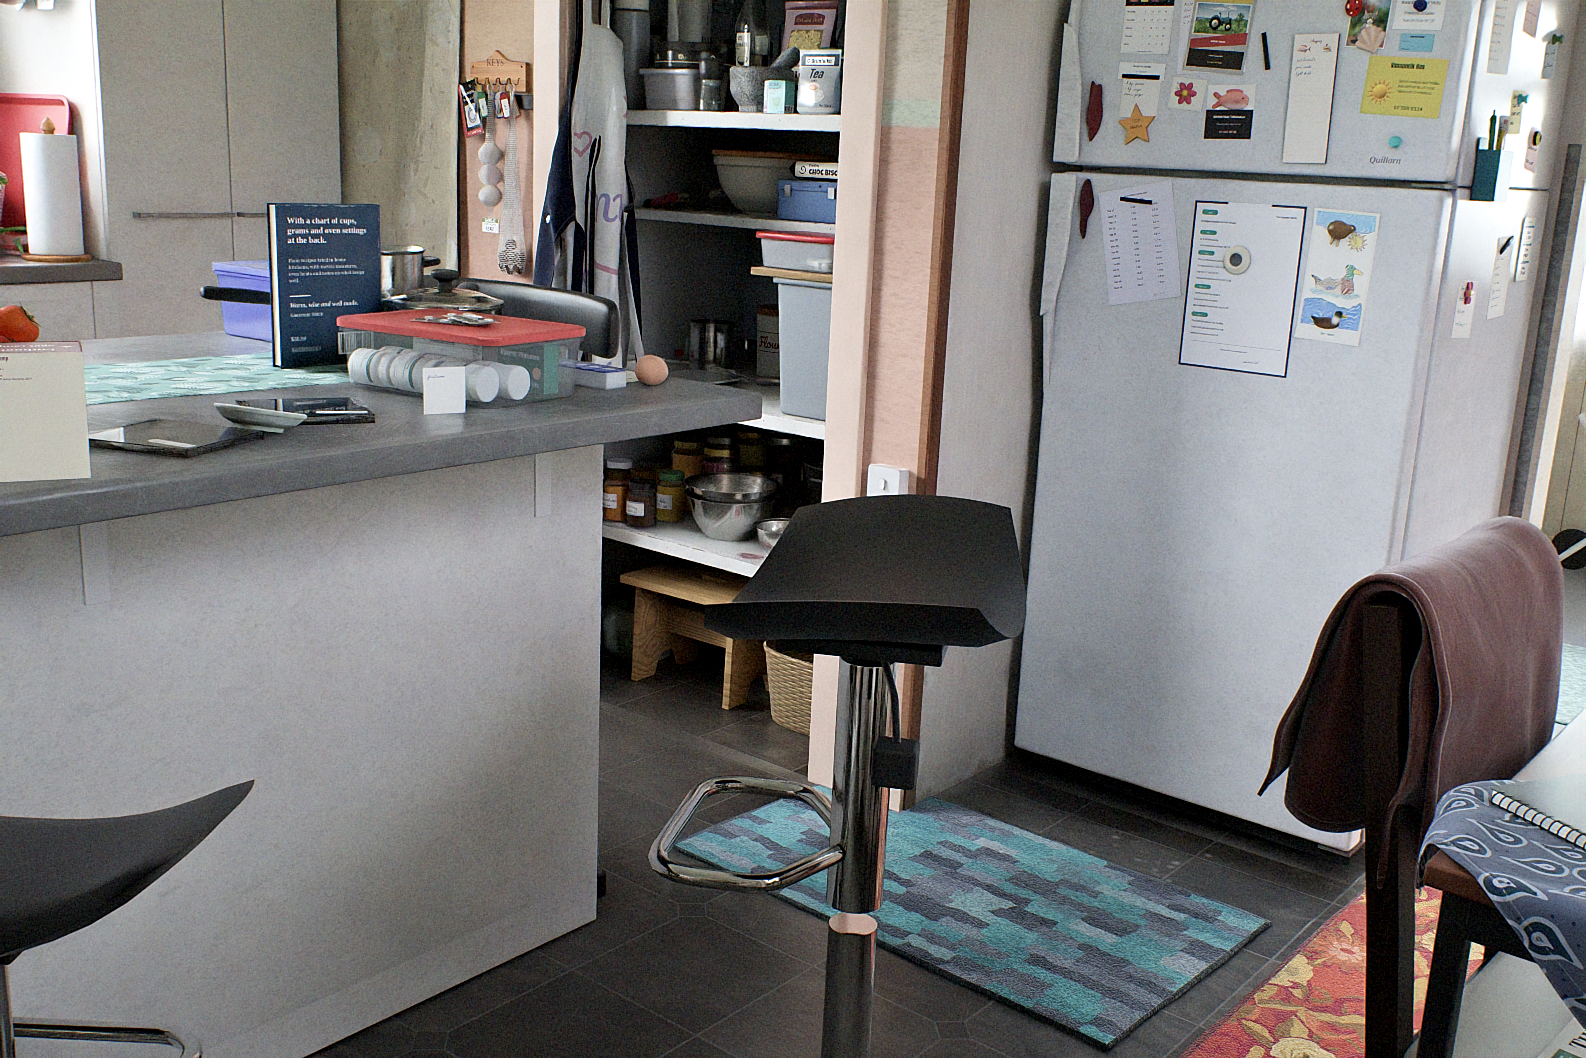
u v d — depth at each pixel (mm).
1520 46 2658
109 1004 1856
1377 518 2638
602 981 2332
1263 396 2734
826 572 1784
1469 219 2619
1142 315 2858
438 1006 2245
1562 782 1283
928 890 2657
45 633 1709
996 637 1537
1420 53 2475
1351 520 2668
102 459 1517
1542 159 2893
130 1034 1667
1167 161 2778
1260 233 2689
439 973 2265
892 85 2737
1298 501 2723
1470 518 2974
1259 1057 2199
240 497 1536
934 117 2691
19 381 1390
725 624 1529
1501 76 2608
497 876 2319
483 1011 2238
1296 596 2753
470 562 2163
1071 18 2830
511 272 3407
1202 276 2770
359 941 2137
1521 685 1439
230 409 1630
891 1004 2306
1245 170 2691
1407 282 2545
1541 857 1169
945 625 1474
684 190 3844
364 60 3698
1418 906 2679
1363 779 1464
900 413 2840
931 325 2765
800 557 1835
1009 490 3074
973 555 1804
